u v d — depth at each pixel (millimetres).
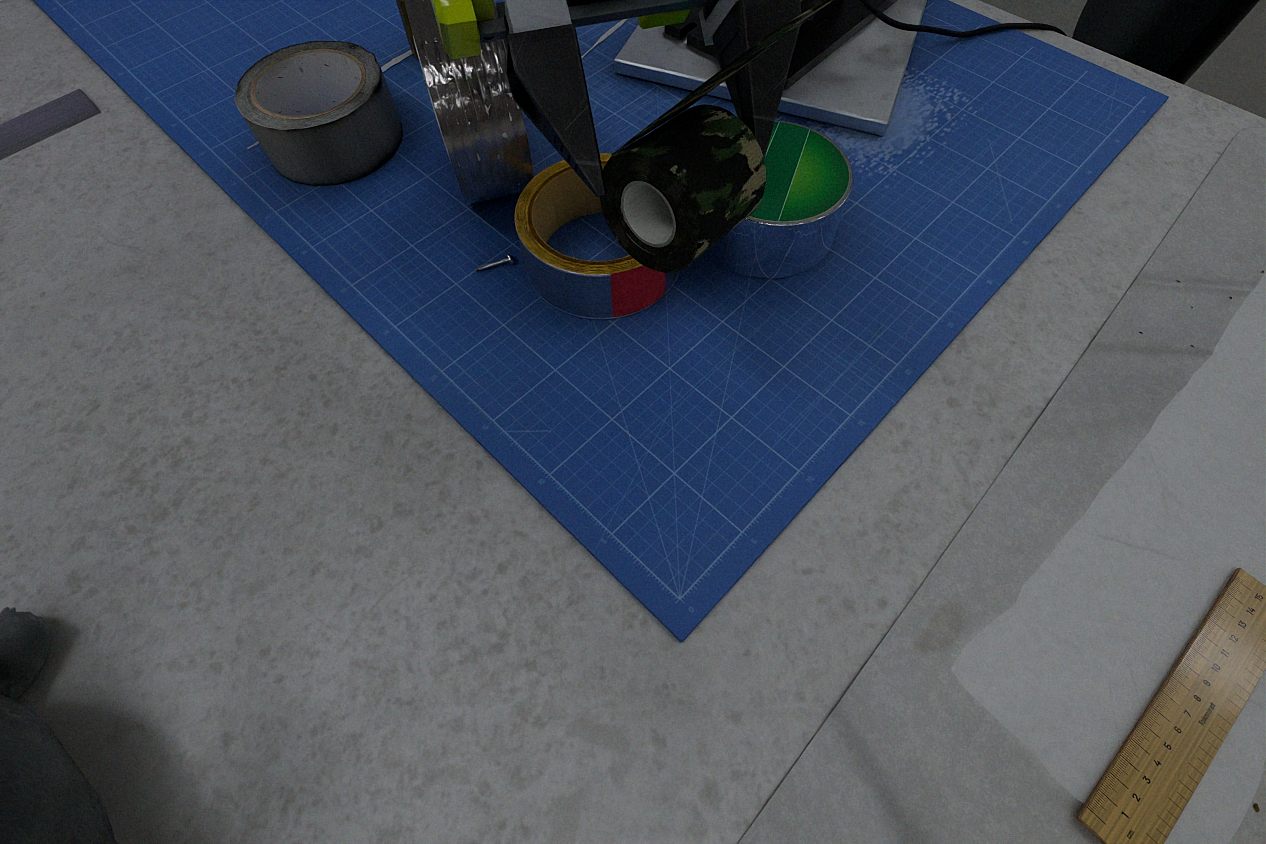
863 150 482
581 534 336
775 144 413
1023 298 415
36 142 498
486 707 298
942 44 548
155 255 439
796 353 391
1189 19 612
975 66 532
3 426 374
